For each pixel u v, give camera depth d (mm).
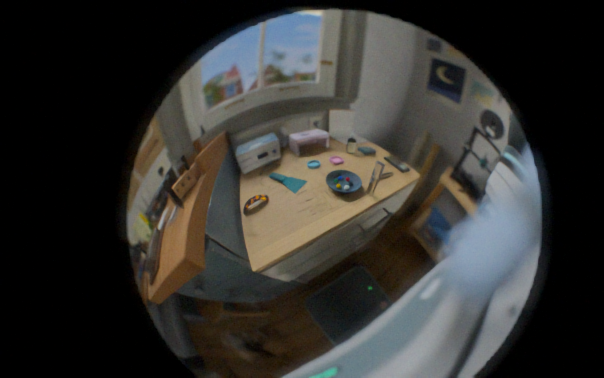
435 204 987
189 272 51
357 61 216
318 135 417
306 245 246
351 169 394
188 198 86
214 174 164
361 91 454
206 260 105
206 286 131
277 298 732
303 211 280
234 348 291
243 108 289
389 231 1144
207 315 165
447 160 650
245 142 373
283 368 323
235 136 331
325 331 461
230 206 231
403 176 410
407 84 417
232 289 219
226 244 154
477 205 346
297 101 358
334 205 296
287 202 293
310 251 287
